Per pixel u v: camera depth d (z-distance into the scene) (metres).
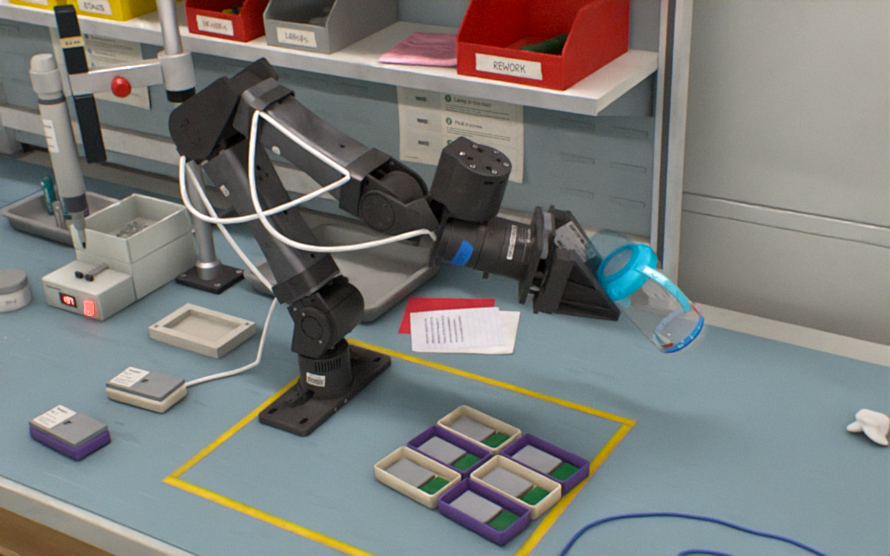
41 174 2.226
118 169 2.356
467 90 1.486
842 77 1.534
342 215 1.949
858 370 1.509
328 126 1.367
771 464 1.351
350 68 1.571
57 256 1.919
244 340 1.652
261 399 1.521
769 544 1.237
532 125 1.680
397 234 1.315
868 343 1.569
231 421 1.482
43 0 1.853
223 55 1.683
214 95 1.358
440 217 1.321
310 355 1.461
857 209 1.594
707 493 1.311
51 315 1.748
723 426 1.418
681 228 1.744
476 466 1.347
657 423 1.429
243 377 1.570
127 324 1.712
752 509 1.285
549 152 1.683
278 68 1.891
